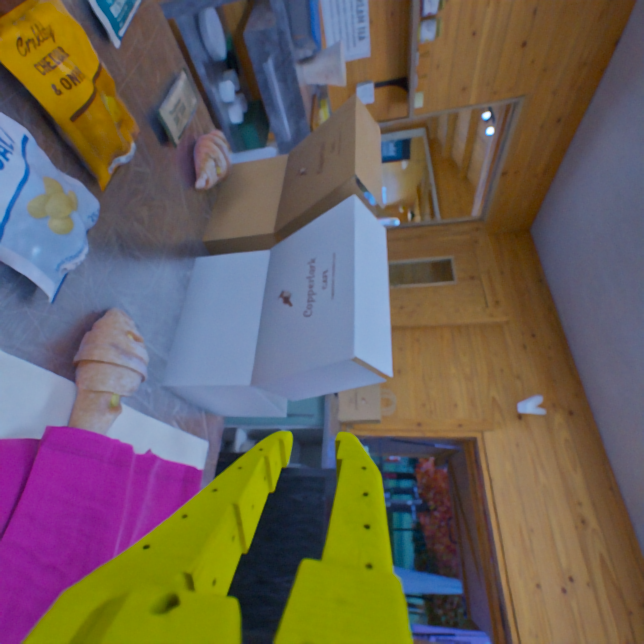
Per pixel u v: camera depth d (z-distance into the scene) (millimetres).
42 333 293
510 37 1576
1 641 230
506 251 2496
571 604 1526
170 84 491
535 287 2308
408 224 2642
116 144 338
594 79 1701
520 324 2201
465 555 2141
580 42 1579
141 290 414
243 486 92
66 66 292
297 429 1778
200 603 52
